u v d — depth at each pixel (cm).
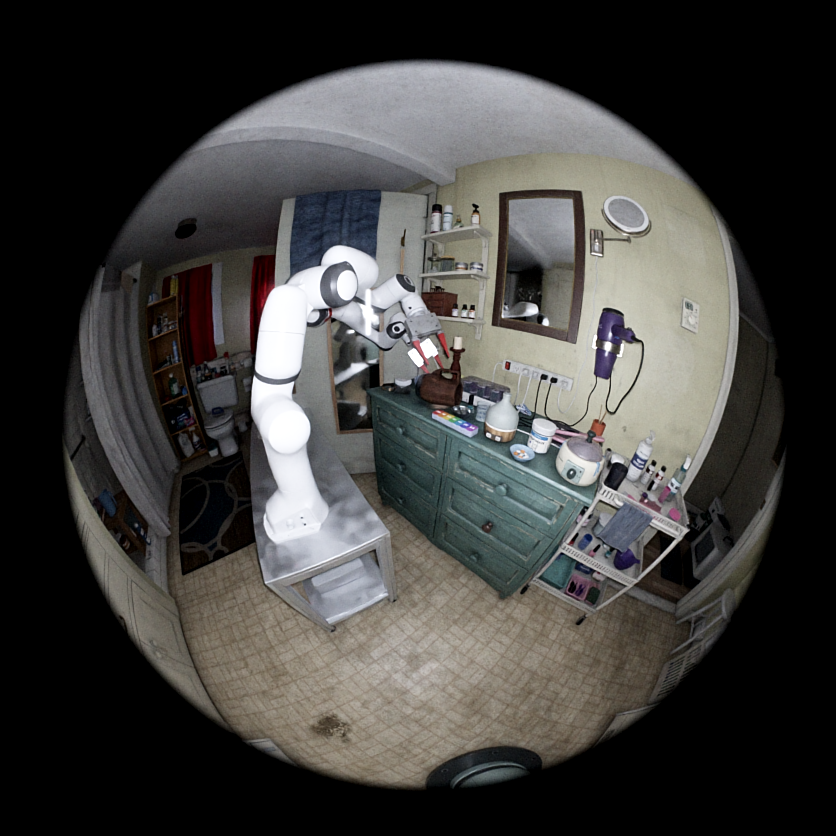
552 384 84.7
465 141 42.2
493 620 78.3
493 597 90.1
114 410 37.4
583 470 48.0
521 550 70.9
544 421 66.5
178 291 101.0
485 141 39.7
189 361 141.9
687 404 43.2
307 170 55.2
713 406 32.4
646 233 27.7
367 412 149.3
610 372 58.0
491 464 70.5
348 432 151.8
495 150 45.5
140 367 71.9
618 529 46.9
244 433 209.7
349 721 26.3
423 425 88.9
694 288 25.1
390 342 104.1
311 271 38.0
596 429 69.5
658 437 56.3
